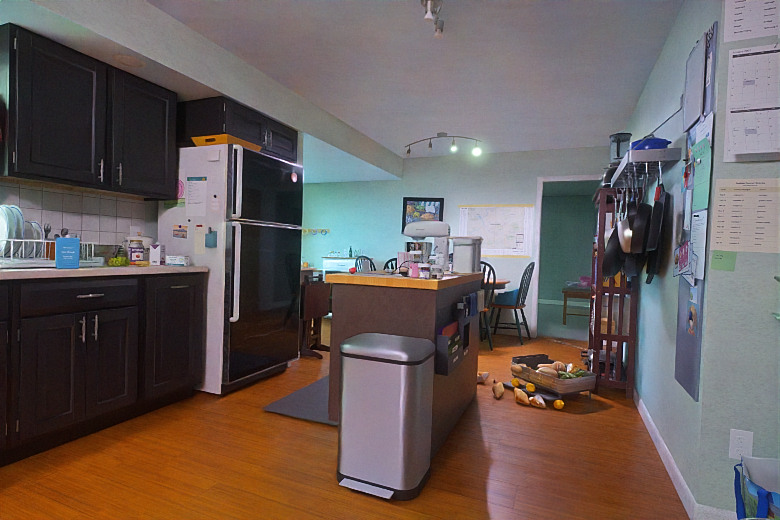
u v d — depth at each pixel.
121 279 2.312
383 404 1.778
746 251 1.595
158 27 2.446
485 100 3.719
